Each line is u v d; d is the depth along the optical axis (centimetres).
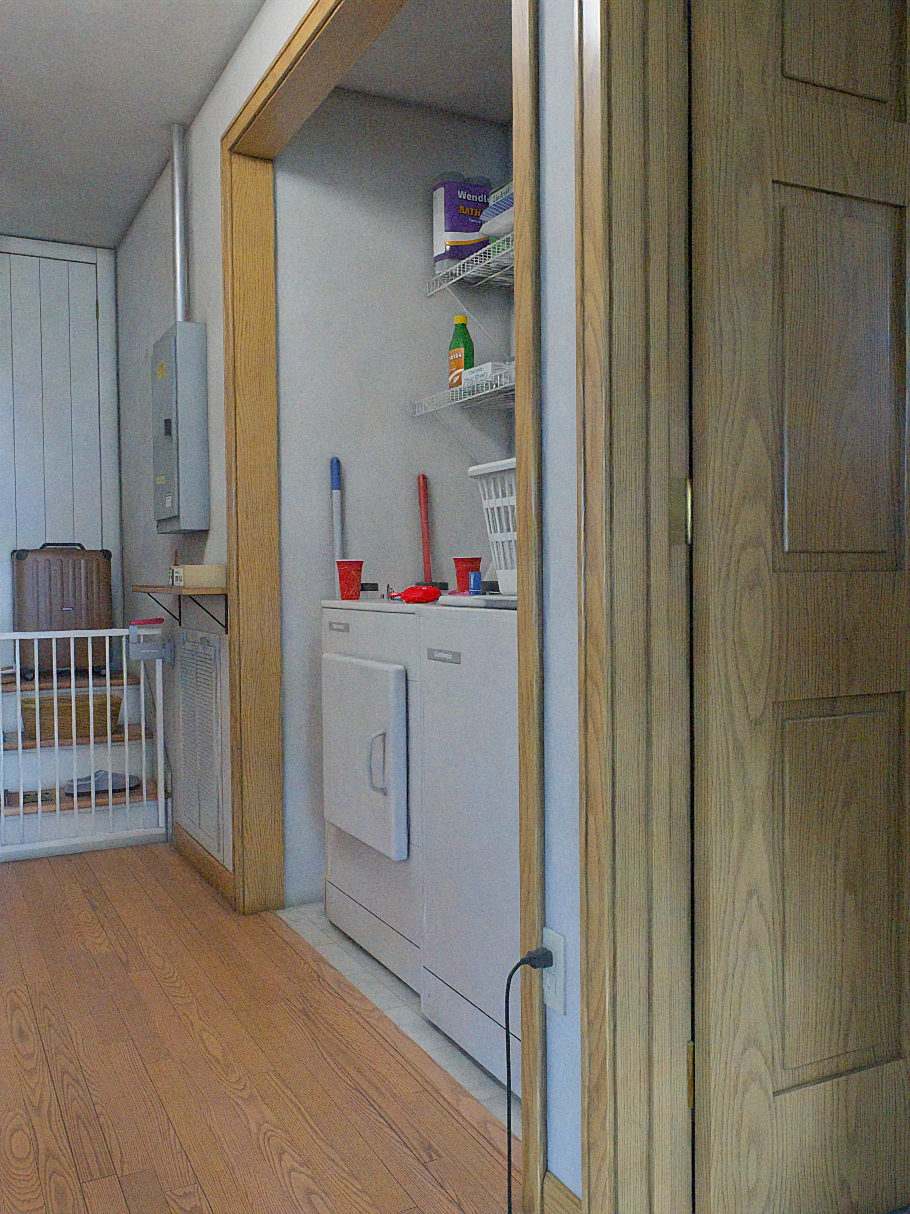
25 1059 211.5
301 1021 228.1
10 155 356.1
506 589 214.4
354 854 270.7
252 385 297.0
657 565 138.6
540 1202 154.5
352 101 311.0
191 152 334.0
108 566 429.3
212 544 322.1
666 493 139.0
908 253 153.4
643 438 138.4
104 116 326.8
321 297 307.9
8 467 440.7
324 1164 172.6
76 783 361.4
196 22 271.9
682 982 143.6
